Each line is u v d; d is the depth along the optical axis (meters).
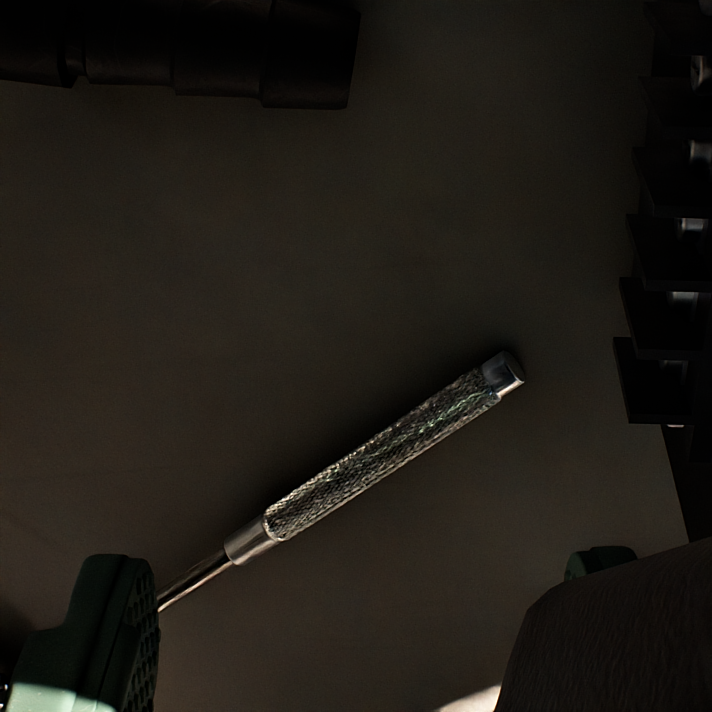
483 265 0.216
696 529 0.147
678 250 0.132
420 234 0.214
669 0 0.173
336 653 0.276
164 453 0.249
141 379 0.239
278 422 0.241
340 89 0.181
